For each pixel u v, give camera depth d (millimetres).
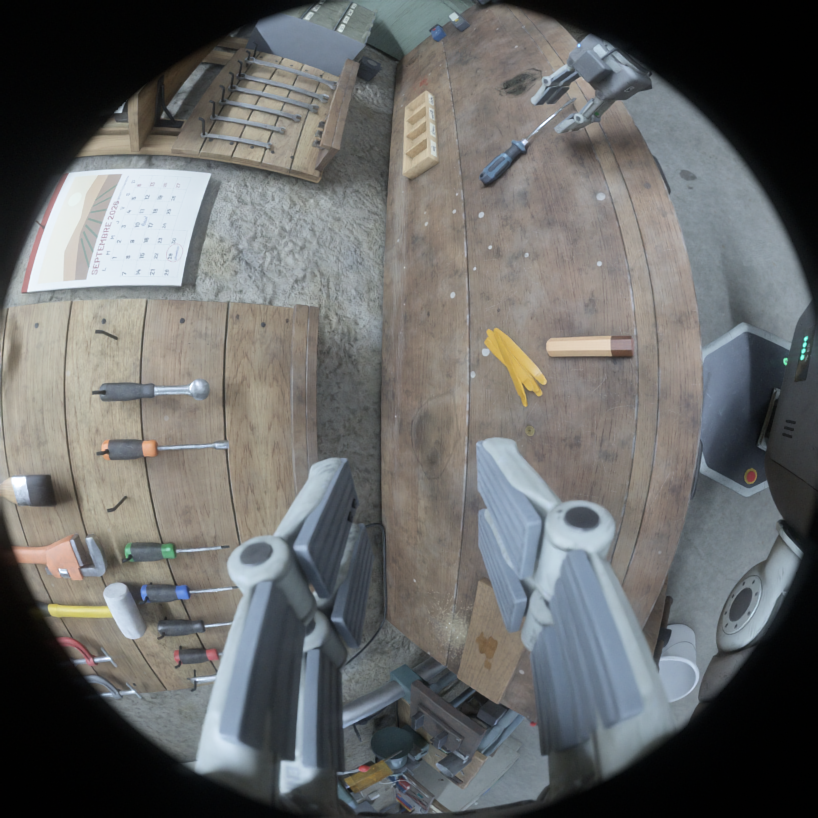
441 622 565
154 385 327
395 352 658
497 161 369
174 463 383
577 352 332
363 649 689
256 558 51
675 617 657
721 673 66
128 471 324
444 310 536
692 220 588
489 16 257
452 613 539
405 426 640
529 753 1003
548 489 65
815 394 74
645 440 279
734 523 545
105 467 294
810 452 74
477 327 480
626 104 574
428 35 459
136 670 250
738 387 452
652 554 257
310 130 455
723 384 493
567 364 361
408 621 663
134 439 310
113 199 242
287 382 518
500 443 91
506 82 325
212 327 415
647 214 233
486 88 367
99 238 249
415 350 605
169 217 337
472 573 499
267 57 300
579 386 350
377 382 713
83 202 195
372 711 550
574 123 207
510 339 427
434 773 904
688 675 419
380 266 694
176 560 372
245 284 487
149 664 279
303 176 488
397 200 634
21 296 151
